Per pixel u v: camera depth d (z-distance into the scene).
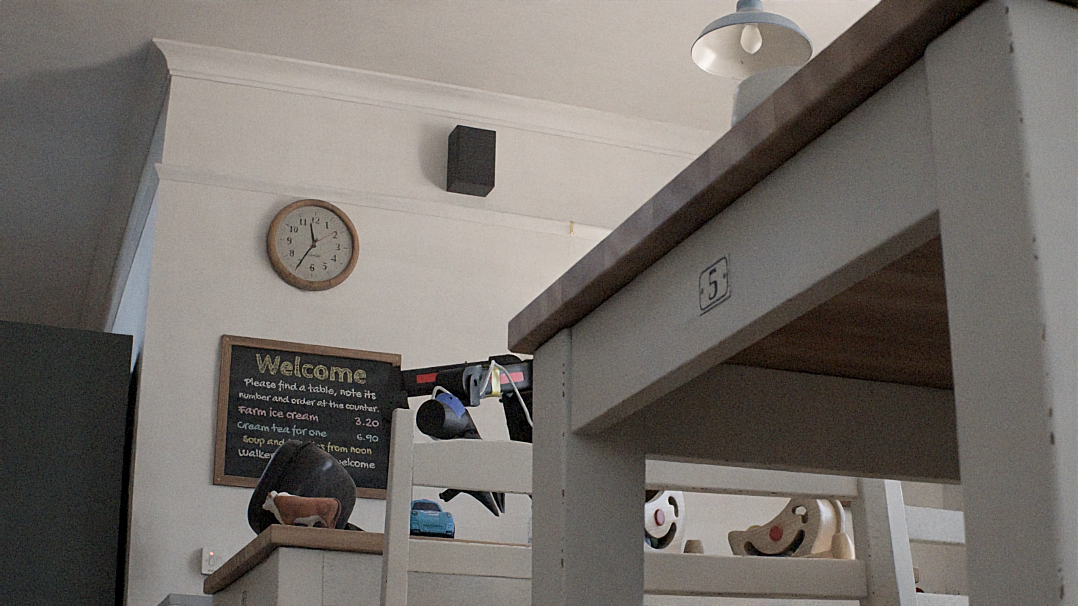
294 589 2.267
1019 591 0.639
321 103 5.220
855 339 1.256
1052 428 0.633
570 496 1.183
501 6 4.802
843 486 1.643
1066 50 0.698
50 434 4.655
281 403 4.876
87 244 6.822
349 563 2.321
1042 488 0.633
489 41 5.032
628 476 1.206
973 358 0.691
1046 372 0.640
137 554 4.568
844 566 1.605
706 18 4.884
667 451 1.276
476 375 2.655
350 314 5.064
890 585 1.602
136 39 4.933
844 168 0.836
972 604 0.670
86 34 4.879
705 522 5.397
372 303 5.106
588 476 1.193
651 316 1.070
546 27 4.942
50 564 4.549
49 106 5.401
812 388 1.349
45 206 6.355
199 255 4.901
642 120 5.625
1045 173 0.670
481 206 5.367
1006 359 0.667
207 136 5.017
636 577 1.188
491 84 5.345
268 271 4.985
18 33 4.841
